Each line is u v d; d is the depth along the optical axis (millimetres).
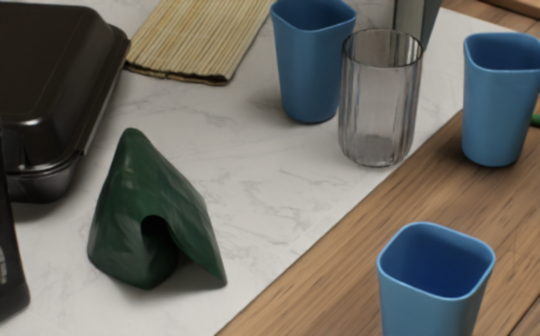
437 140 946
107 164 908
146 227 750
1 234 718
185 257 812
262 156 919
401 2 1004
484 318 765
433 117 971
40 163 825
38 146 824
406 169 910
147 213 731
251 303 776
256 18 1099
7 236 723
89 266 803
